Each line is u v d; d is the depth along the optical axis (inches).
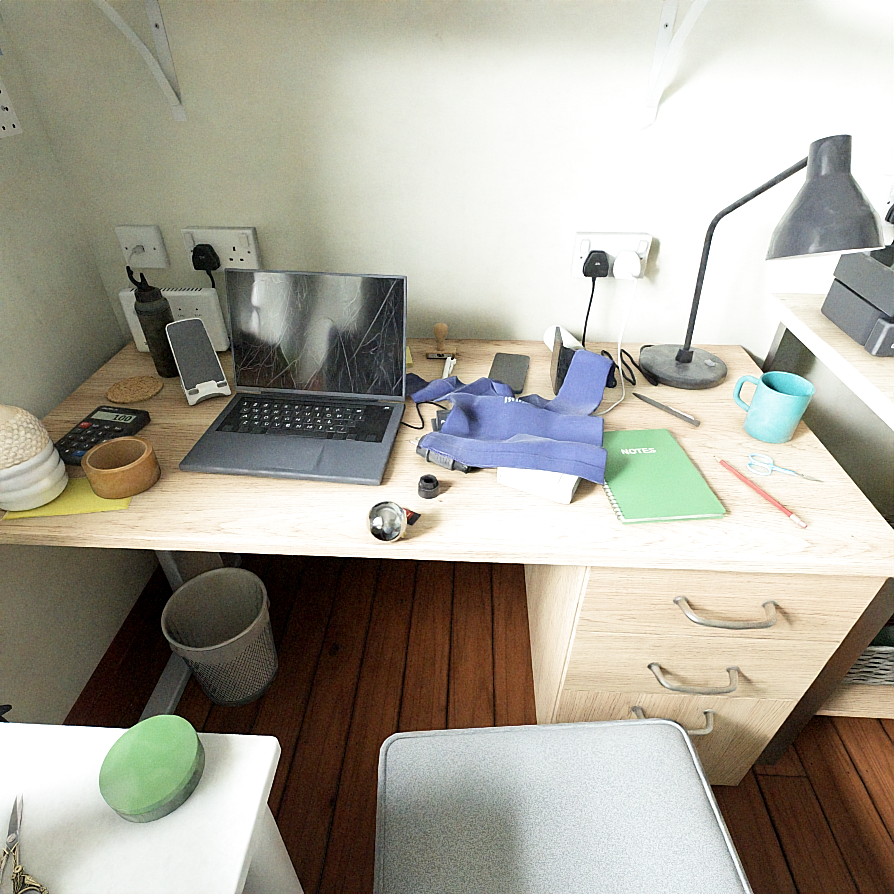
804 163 30.84
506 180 42.22
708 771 44.51
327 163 42.13
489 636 58.60
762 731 40.40
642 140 40.19
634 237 42.99
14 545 40.02
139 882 17.50
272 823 23.50
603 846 28.15
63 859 17.99
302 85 39.19
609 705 39.30
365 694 53.47
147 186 43.76
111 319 50.04
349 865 42.50
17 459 29.44
